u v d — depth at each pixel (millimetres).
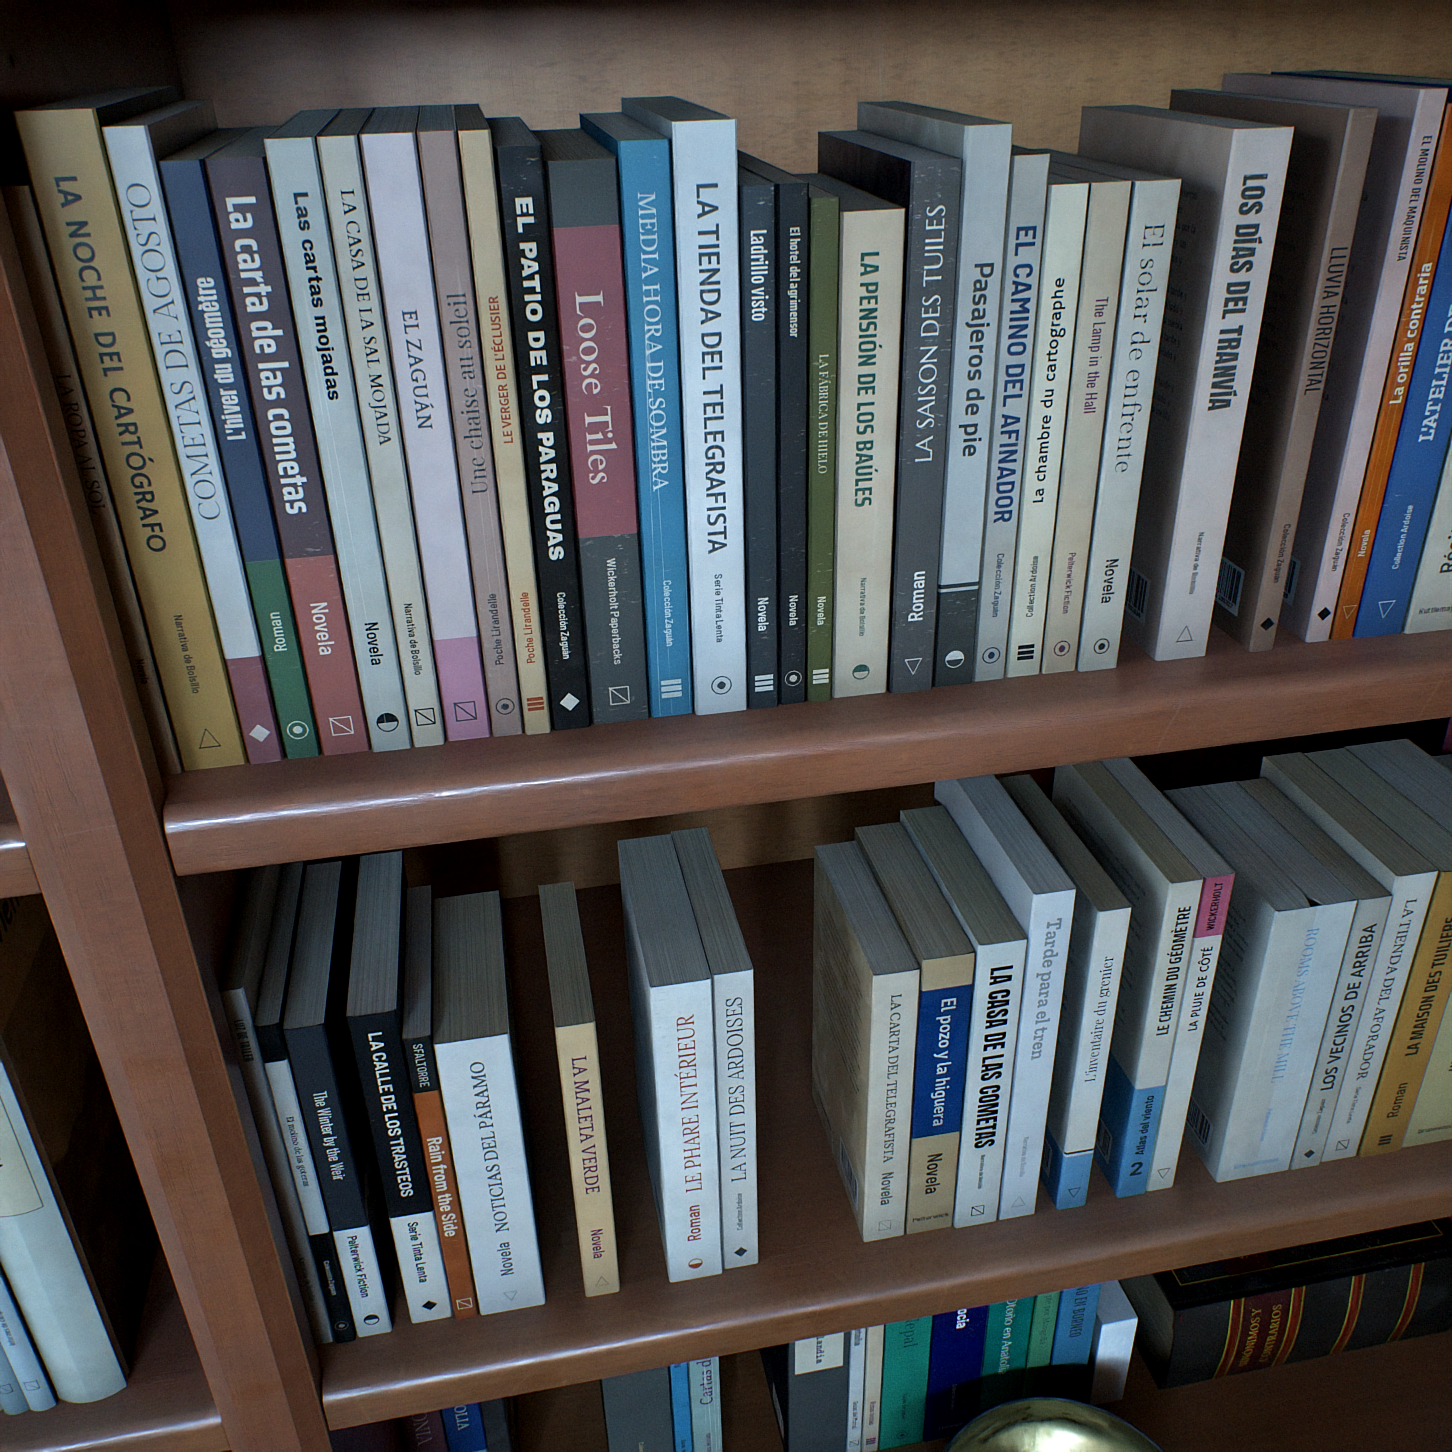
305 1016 563
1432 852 657
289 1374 601
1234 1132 705
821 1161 742
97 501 438
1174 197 459
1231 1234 700
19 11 432
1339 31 789
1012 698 526
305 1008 567
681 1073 608
